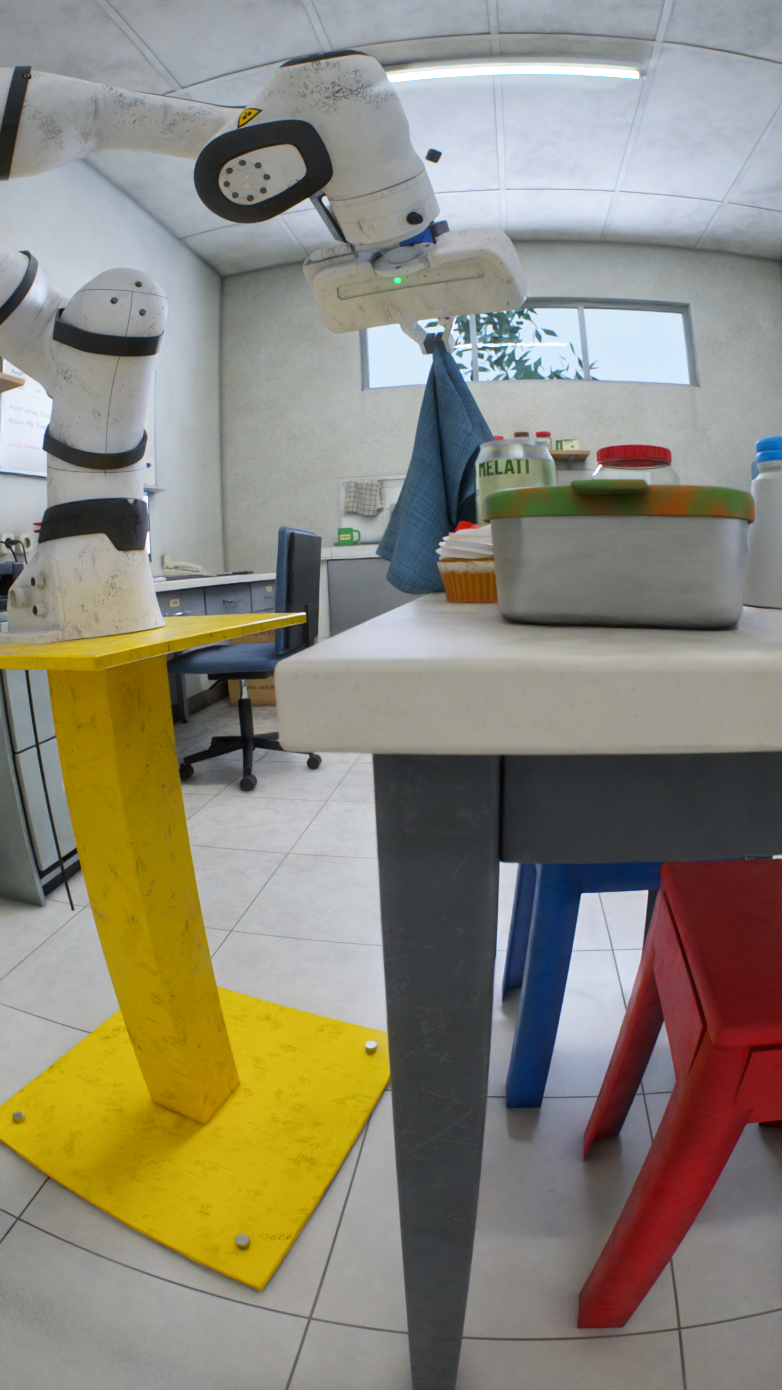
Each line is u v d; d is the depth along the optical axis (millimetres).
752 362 2964
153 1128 705
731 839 189
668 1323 379
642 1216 363
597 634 215
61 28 998
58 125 307
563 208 2617
